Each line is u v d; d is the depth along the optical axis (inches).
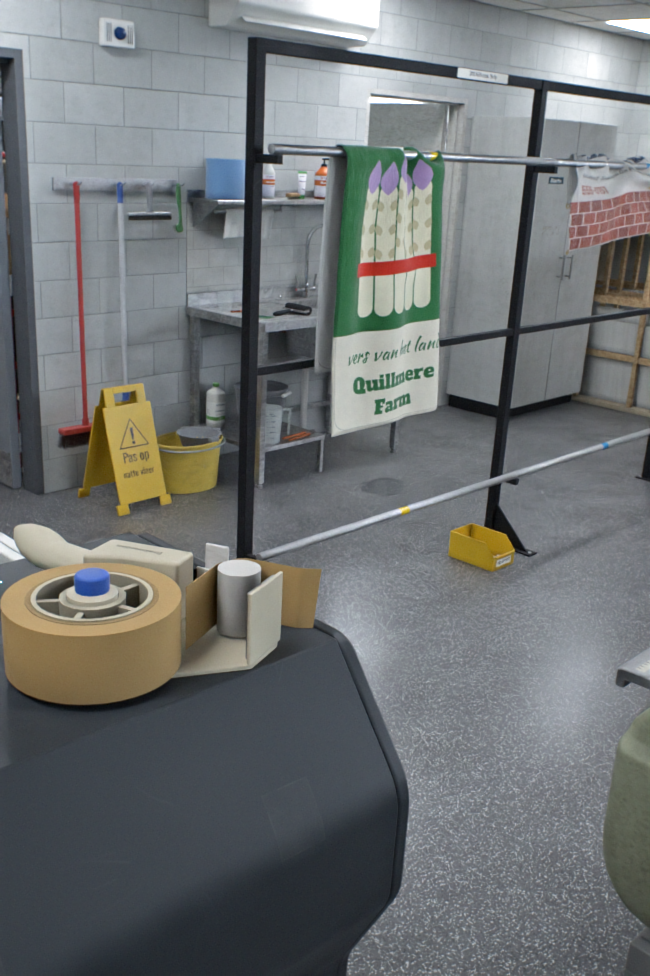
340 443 236.56
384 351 136.47
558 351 271.48
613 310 279.02
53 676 23.97
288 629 29.05
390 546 176.58
